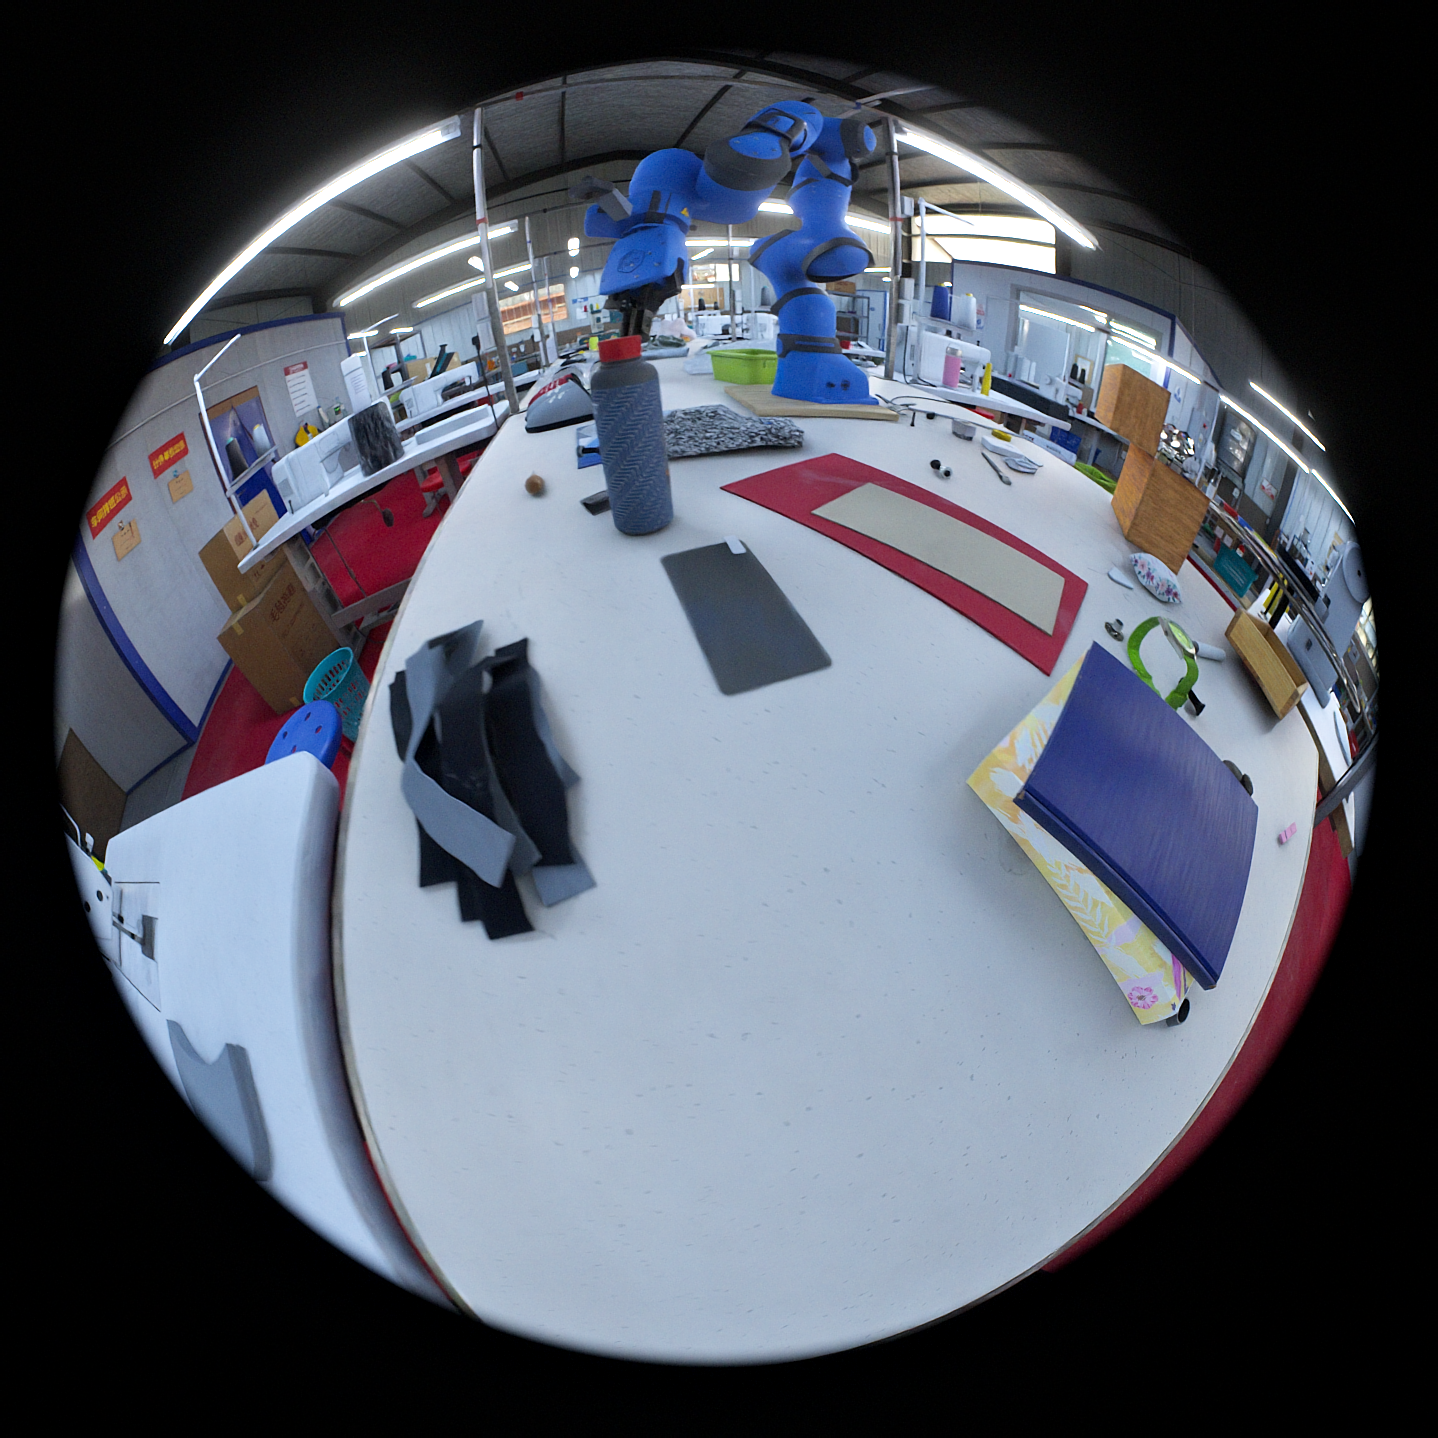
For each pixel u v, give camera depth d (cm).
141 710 76.5
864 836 18.9
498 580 33.9
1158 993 8.5
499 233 103.0
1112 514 46.8
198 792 100.6
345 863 18.0
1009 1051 11.2
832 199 31.7
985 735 21.8
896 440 55.8
